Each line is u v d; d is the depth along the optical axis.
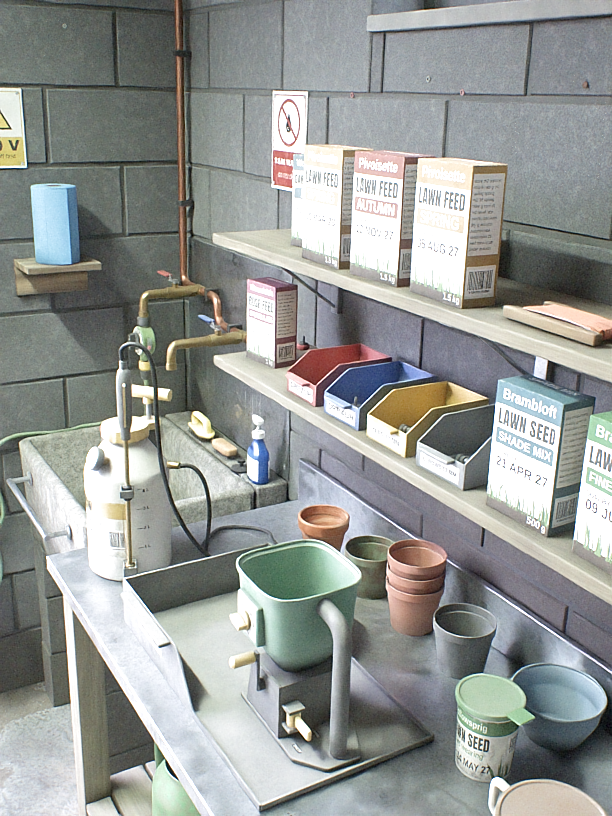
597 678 1.448
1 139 2.359
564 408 1.156
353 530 2.041
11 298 2.496
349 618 1.382
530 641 1.575
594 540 1.141
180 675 1.477
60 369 2.627
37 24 2.325
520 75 1.438
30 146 2.405
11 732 2.674
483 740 1.310
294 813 1.271
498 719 1.288
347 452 2.063
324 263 1.598
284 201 2.145
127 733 2.317
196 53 2.441
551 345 1.121
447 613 1.625
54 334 2.588
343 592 1.351
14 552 2.723
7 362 2.543
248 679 1.550
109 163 2.529
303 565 1.492
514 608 1.599
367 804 1.290
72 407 2.681
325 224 1.572
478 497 1.333
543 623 1.546
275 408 2.330
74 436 2.625
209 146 2.453
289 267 1.660
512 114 1.464
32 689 2.867
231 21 2.242
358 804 1.290
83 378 2.671
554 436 1.176
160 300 2.728
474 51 1.519
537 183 1.439
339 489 2.068
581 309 1.311
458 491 1.351
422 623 1.683
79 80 2.418
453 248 1.286
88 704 2.018
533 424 1.204
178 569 1.739
